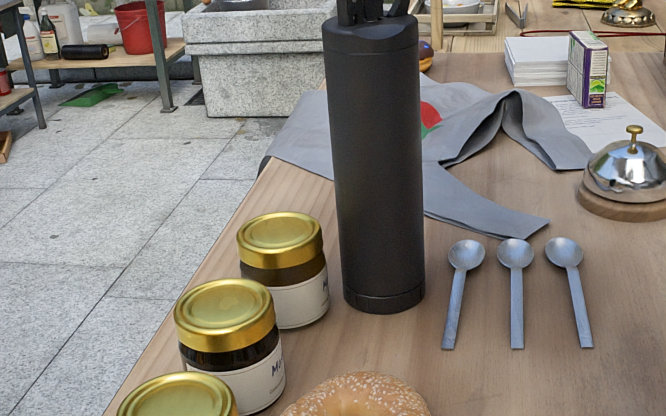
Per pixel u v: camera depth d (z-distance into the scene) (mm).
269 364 443
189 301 451
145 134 3383
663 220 629
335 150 497
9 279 2313
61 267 2359
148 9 3415
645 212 624
